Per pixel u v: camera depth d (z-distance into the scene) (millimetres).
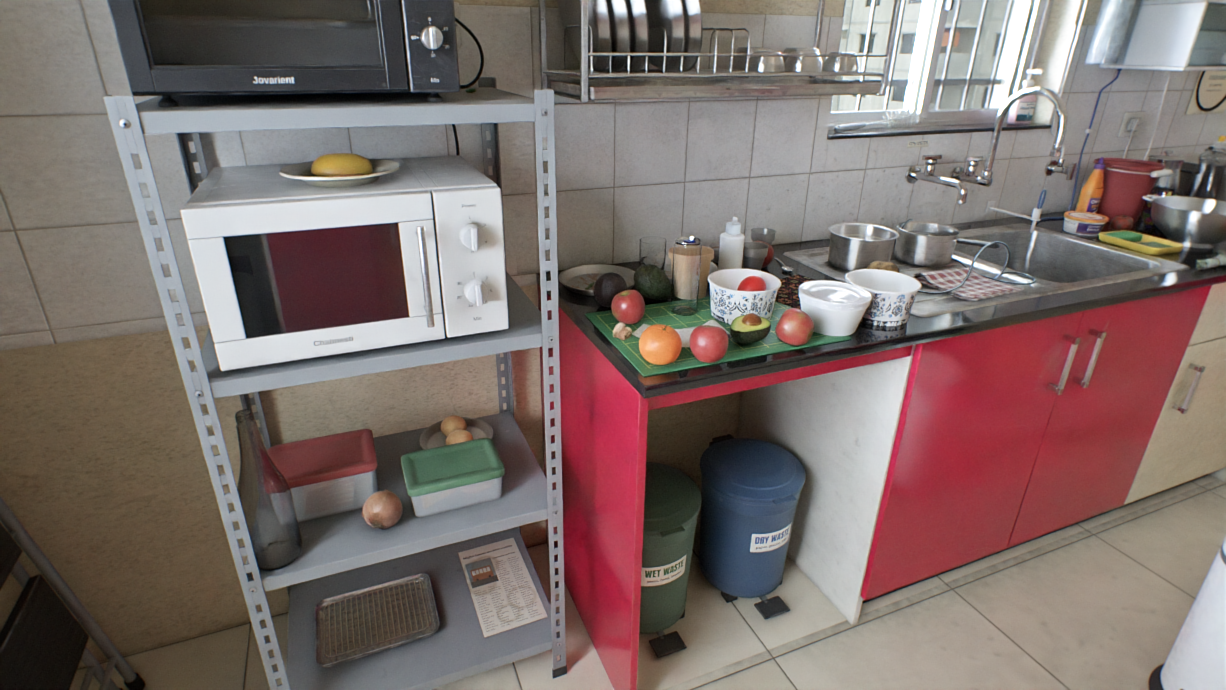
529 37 1426
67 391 1344
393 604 1585
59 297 1274
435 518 1332
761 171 1784
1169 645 1670
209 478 1524
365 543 1263
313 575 1211
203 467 1509
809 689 1544
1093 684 1565
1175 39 1930
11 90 1134
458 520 1327
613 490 1334
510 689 1534
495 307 1156
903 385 1431
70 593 1370
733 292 1309
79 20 1133
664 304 1445
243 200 972
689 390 1198
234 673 1565
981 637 1685
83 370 1341
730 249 1540
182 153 1215
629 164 1627
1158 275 1680
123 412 1400
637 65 1358
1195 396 1930
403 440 1590
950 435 1530
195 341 981
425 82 1003
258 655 1611
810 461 1778
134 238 1285
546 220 1122
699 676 1572
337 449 1372
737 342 1265
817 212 1911
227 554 1612
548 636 1528
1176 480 2097
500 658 1475
